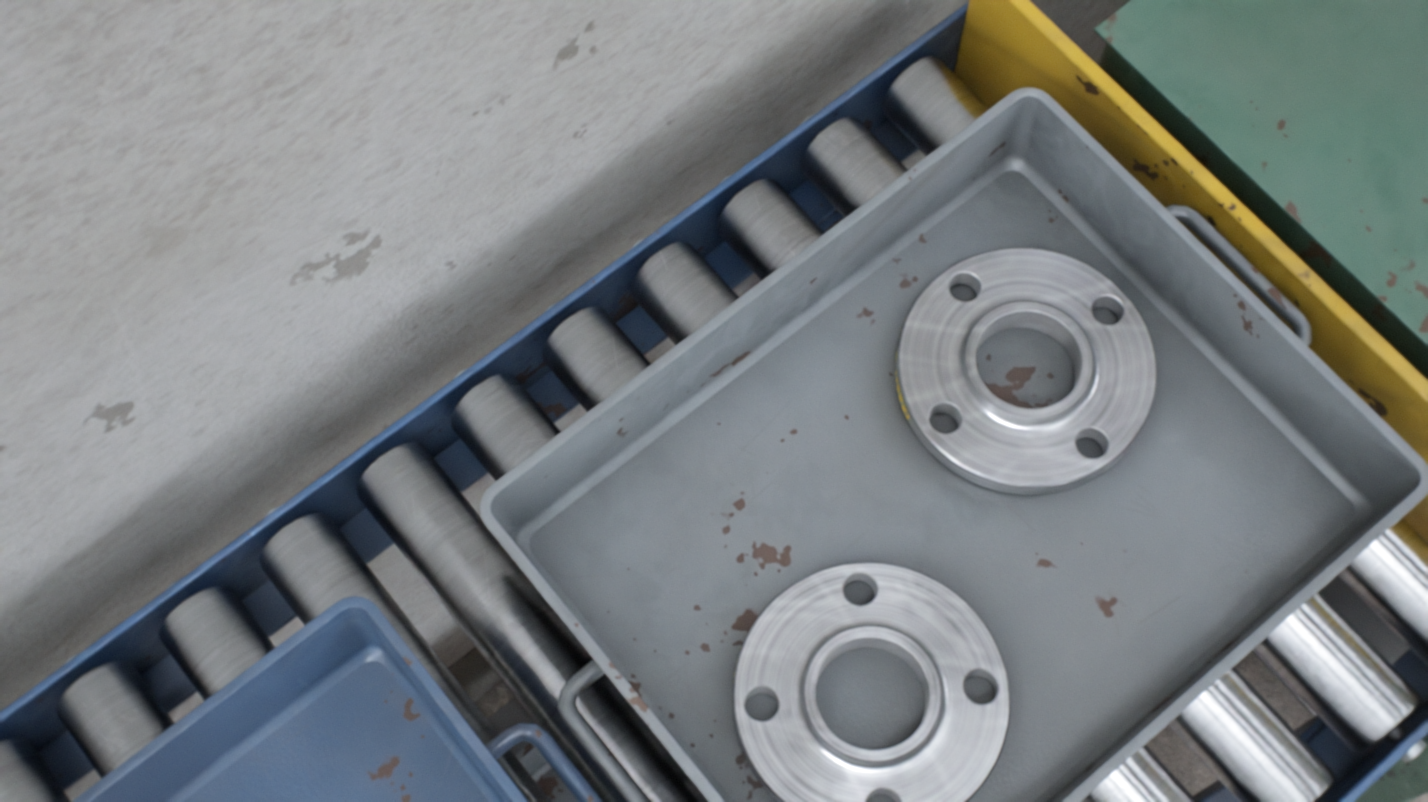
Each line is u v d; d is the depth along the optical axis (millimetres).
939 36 1172
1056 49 1105
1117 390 1042
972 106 1140
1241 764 992
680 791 988
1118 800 984
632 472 1047
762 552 1029
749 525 1035
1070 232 1101
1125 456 1047
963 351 1047
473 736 926
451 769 986
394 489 1051
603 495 1042
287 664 956
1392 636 1661
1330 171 1068
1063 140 1066
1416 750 1005
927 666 978
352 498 1102
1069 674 1001
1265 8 1110
